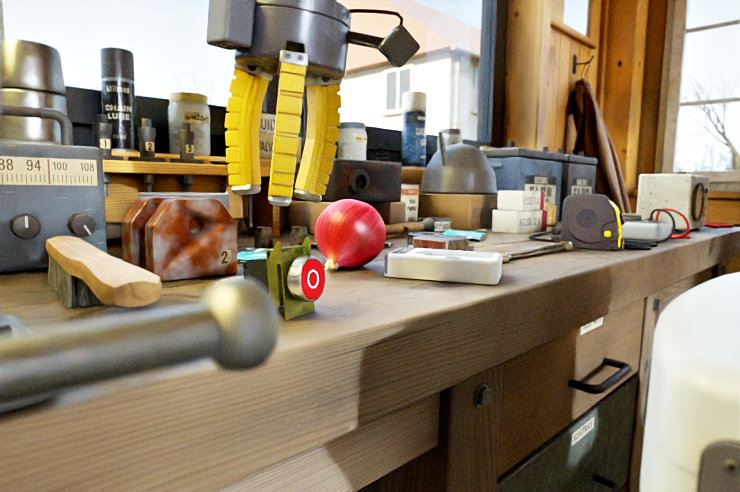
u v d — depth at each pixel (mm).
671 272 787
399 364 328
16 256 466
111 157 667
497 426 501
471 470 474
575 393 650
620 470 829
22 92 571
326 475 355
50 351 80
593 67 2309
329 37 357
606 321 705
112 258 287
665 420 154
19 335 81
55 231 485
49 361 80
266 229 667
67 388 83
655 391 172
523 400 545
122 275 232
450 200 1048
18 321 248
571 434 655
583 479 706
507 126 1747
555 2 1956
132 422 208
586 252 699
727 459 137
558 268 551
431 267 465
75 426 192
